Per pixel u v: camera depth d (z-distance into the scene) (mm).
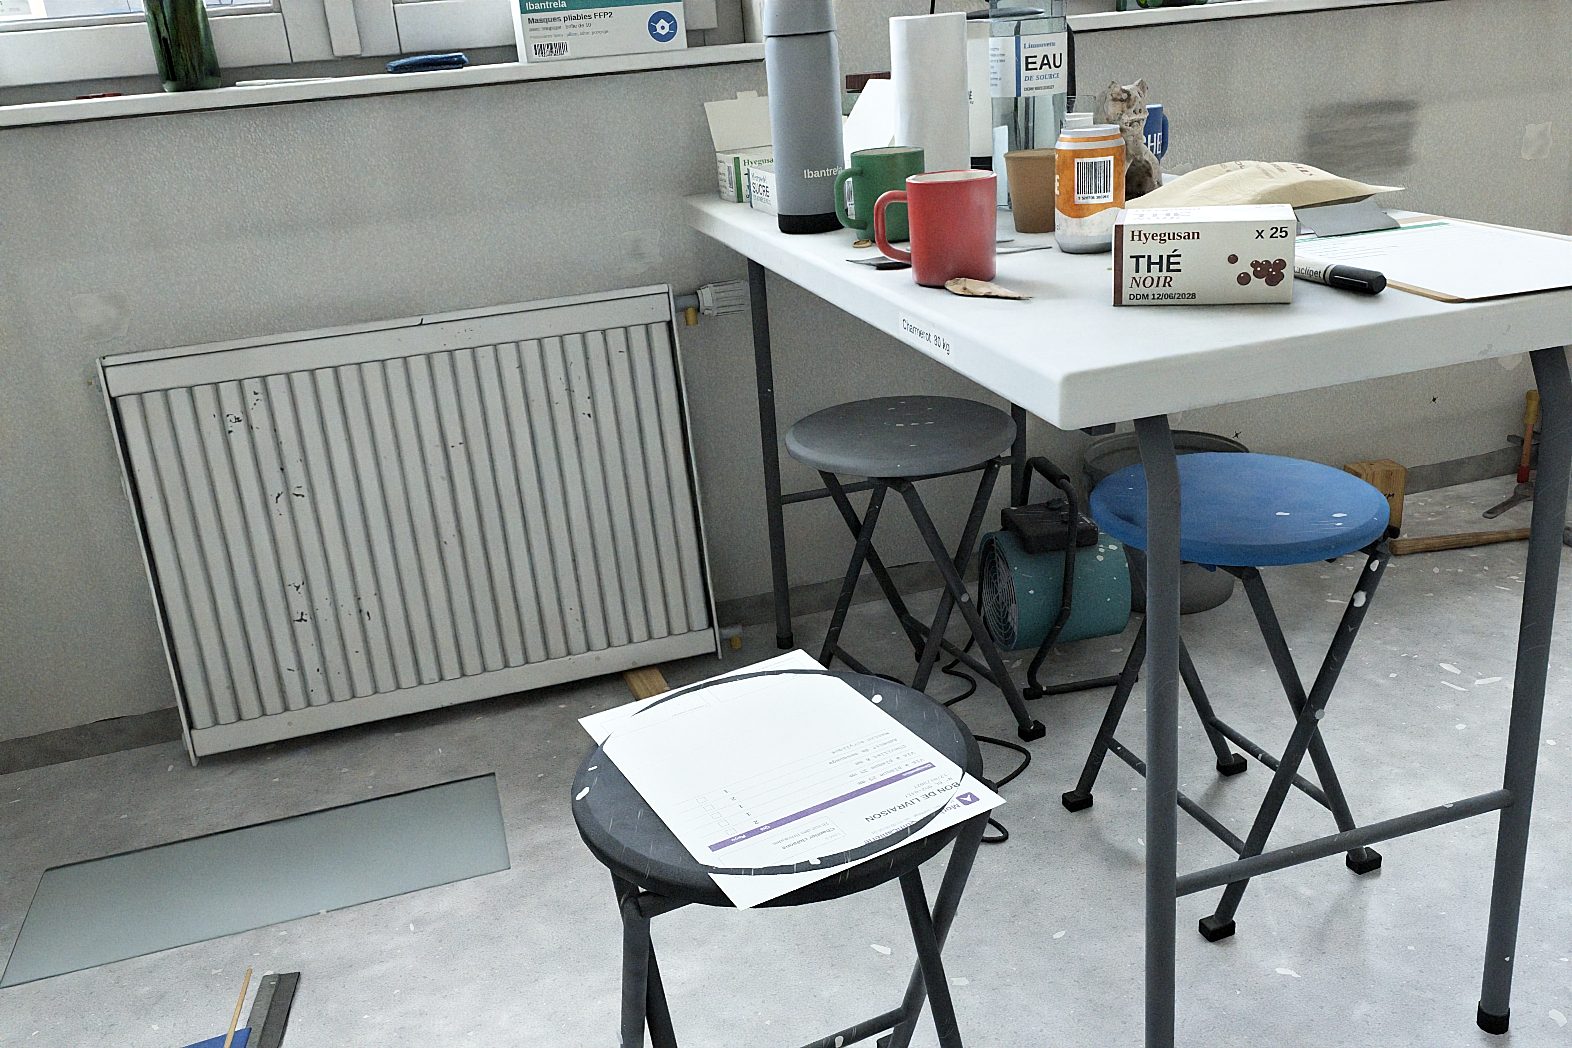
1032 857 1593
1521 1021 1288
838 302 1303
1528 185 2439
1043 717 1901
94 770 1967
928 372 2206
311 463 1875
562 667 2036
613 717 1074
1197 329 956
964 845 1034
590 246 1975
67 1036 1427
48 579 1905
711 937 1499
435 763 1910
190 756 1906
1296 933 1431
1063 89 1506
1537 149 2418
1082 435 2334
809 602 2283
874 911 1521
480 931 1541
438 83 1799
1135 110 1460
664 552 2046
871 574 2301
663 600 2064
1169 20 2080
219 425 1833
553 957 1488
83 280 1791
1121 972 1395
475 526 1957
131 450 1807
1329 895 1486
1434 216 1294
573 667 2041
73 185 1751
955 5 2017
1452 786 1665
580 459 1988
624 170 1953
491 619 1991
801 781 964
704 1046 1340
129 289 1812
